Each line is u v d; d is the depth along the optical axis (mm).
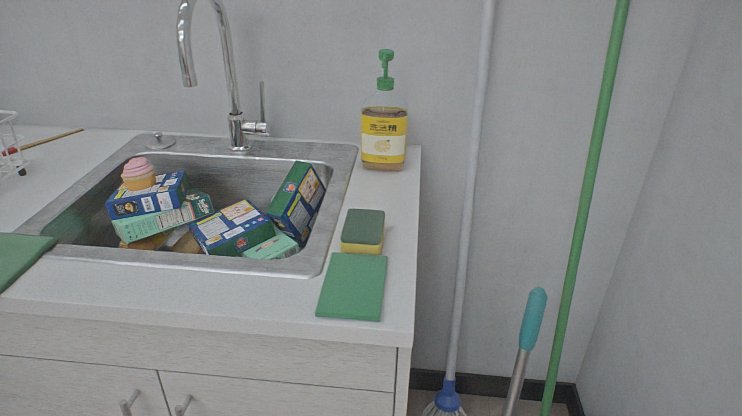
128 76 1149
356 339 666
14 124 1241
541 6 979
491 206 1224
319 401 805
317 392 794
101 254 781
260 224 939
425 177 1202
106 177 1016
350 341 669
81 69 1153
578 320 1383
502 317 1407
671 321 990
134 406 867
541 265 1300
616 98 1056
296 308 684
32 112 1226
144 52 1115
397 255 791
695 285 916
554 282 1324
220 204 1150
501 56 1036
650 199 1110
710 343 860
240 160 1093
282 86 1122
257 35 1068
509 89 1070
